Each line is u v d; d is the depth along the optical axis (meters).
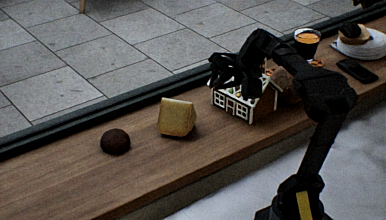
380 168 1.660
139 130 1.705
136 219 1.542
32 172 1.549
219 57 1.476
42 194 1.475
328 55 2.078
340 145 1.753
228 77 1.564
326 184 1.605
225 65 1.499
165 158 1.592
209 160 1.583
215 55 1.471
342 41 2.032
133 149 1.628
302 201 1.363
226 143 1.646
